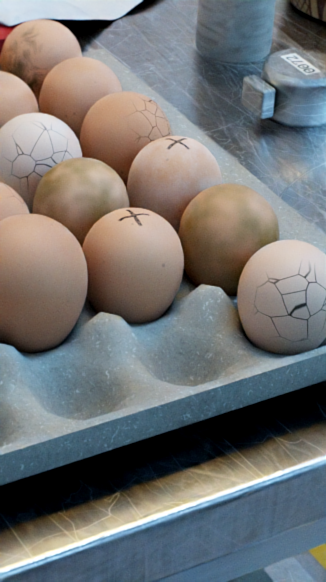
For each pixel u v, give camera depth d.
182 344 0.602
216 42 0.867
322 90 0.792
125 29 0.904
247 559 0.612
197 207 0.617
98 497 0.546
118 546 0.532
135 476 0.557
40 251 0.563
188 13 0.930
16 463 0.527
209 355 0.599
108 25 0.907
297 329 0.582
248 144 0.785
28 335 0.575
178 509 0.543
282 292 0.576
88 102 0.712
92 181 0.624
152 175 0.644
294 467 0.566
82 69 0.715
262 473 0.562
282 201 0.684
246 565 0.613
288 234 0.659
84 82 0.712
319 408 0.597
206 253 0.613
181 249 0.605
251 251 0.612
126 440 0.549
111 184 0.629
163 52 0.878
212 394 0.562
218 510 0.551
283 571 1.402
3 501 0.541
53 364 0.579
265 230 0.614
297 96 0.792
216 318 0.603
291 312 0.577
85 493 0.547
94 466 0.560
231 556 0.605
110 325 0.583
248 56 0.871
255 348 0.594
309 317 0.580
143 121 0.678
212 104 0.823
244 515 0.561
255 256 0.590
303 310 0.577
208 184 0.648
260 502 0.562
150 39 0.893
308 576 1.398
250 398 0.573
